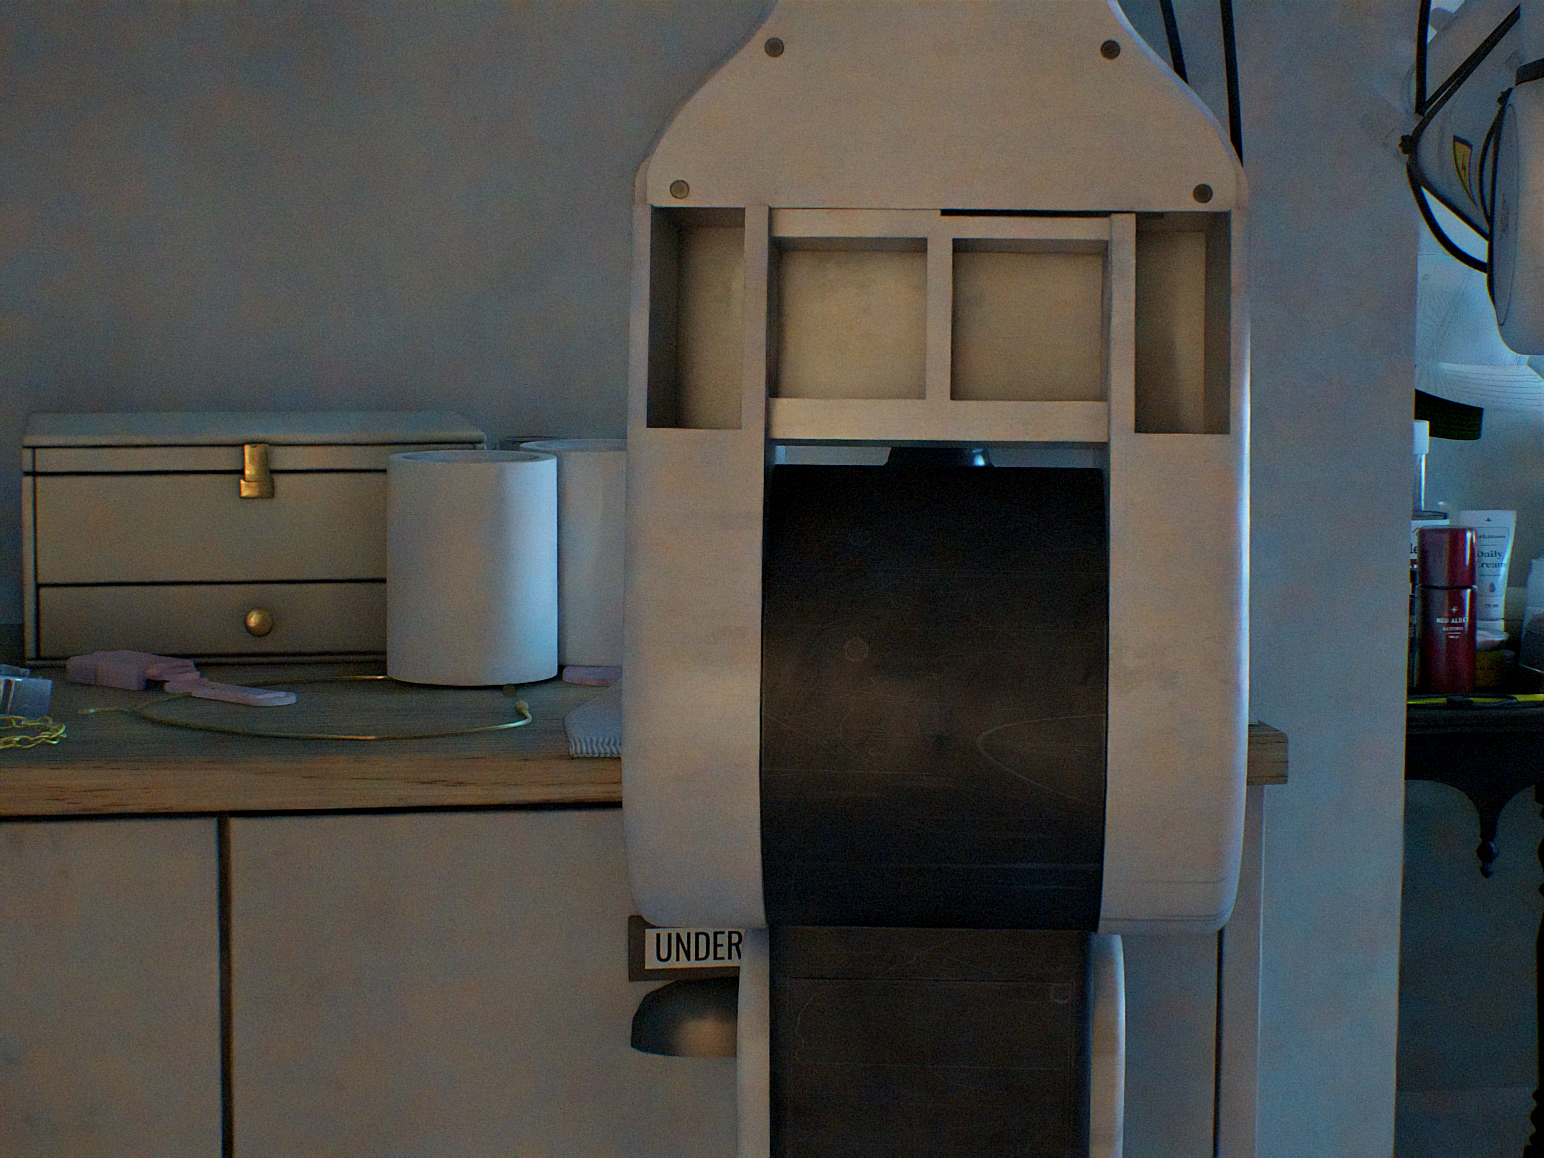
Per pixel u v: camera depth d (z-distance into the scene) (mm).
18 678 1557
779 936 1203
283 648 1740
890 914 1185
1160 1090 1571
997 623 1144
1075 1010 1205
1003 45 1168
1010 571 1152
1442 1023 3747
